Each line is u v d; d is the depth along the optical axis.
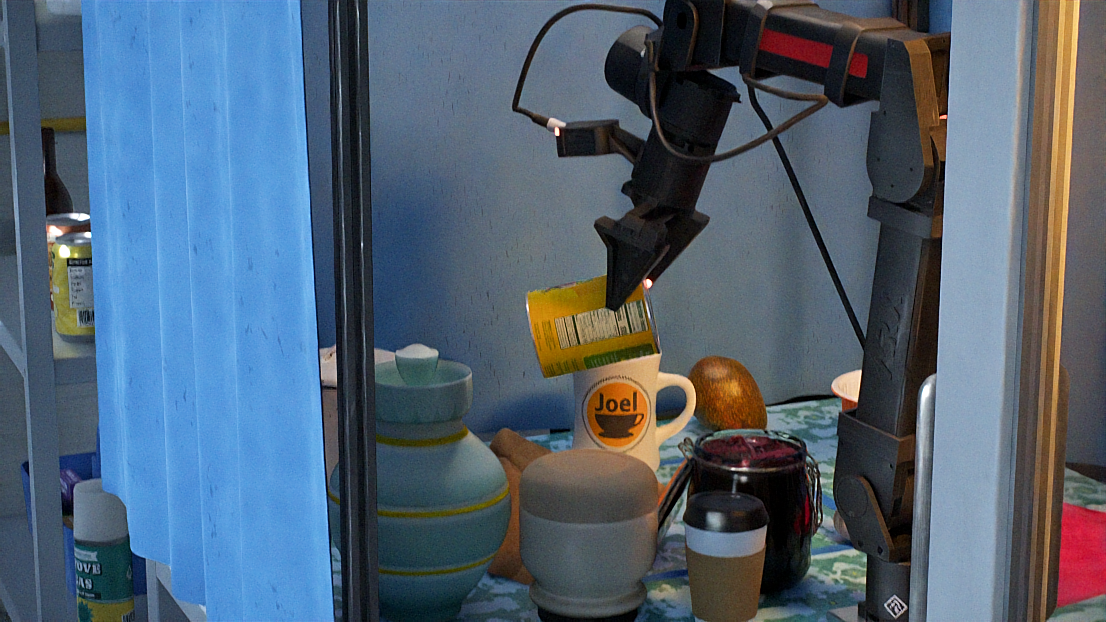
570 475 1.645
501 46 2.113
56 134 3.291
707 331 2.286
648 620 1.693
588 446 2.046
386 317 2.119
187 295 1.677
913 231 1.562
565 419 2.215
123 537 2.577
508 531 1.830
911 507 1.635
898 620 1.637
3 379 3.339
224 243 1.552
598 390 2.027
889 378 1.605
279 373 1.466
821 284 2.322
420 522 1.620
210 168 1.561
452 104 2.112
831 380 2.346
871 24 1.593
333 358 1.966
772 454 1.752
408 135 2.091
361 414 1.389
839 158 2.291
